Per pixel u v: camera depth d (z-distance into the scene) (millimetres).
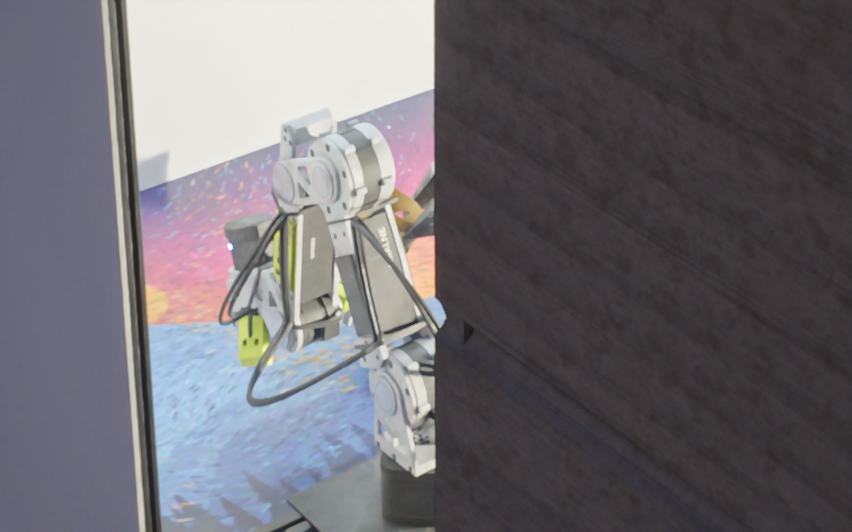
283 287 2575
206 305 3035
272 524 2546
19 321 2276
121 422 2128
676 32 527
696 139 531
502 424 636
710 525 571
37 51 2061
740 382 542
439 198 632
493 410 638
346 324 2783
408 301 2495
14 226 2219
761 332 530
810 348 517
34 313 2236
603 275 577
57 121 2065
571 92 567
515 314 615
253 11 3324
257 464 2719
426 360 2467
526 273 606
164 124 3296
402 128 3479
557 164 581
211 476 2699
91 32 1955
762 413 538
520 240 604
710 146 528
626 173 557
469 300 633
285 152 2520
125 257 2035
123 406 2113
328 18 3416
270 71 3383
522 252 605
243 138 3396
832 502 525
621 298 573
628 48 544
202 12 3267
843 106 487
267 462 2723
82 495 2259
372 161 2446
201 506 2648
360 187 2438
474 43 597
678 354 559
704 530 572
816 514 531
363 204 2458
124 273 2040
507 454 638
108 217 2028
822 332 512
